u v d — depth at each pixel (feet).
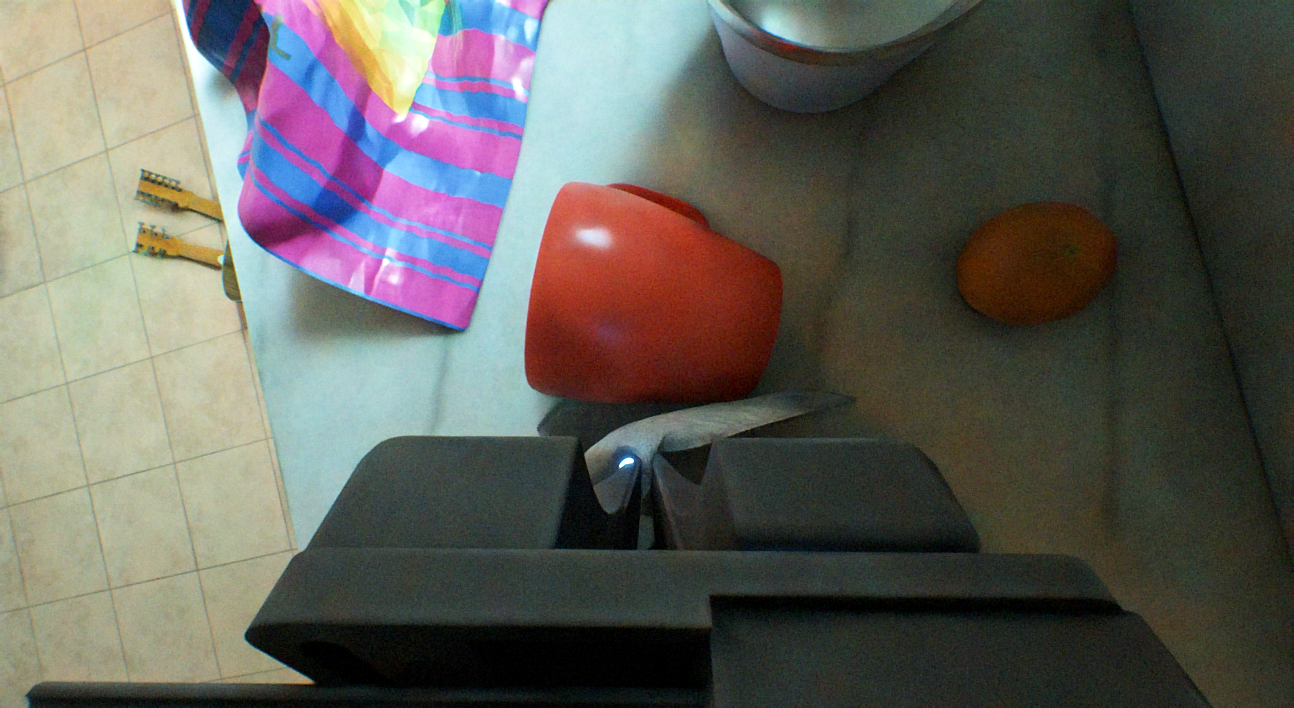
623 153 0.943
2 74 4.947
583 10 0.954
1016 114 0.834
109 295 4.754
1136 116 0.806
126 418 4.732
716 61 0.914
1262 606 0.783
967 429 0.850
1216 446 0.791
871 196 0.872
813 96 0.800
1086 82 0.817
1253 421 0.774
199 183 4.581
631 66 0.940
